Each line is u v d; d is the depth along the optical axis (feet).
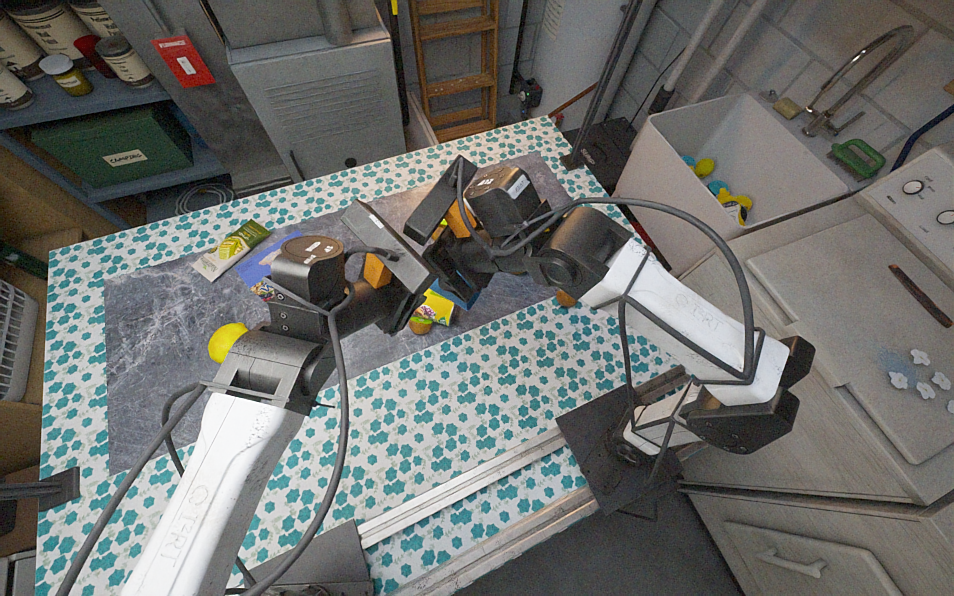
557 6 5.246
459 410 2.565
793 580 3.413
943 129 3.367
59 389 2.485
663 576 4.592
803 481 3.160
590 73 5.728
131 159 4.761
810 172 4.114
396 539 2.213
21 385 3.978
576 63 5.636
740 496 3.854
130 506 2.214
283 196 3.308
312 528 0.727
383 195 3.374
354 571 2.011
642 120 6.625
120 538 2.142
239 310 2.798
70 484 2.214
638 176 4.595
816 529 3.119
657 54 5.904
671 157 3.999
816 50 4.034
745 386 1.029
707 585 4.575
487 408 2.582
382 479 2.350
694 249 4.142
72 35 3.922
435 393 2.608
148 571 0.779
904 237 3.277
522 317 2.906
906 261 3.131
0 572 3.513
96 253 2.953
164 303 2.790
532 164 3.641
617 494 2.249
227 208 3.216
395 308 1.420
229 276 2.920
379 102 4.100
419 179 3.483
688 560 4.681
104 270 2.891
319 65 3.532
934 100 3.362
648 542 4.745
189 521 0.821
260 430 0.912
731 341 1.045
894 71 3.536
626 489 2.264
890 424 2.500
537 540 2.138
